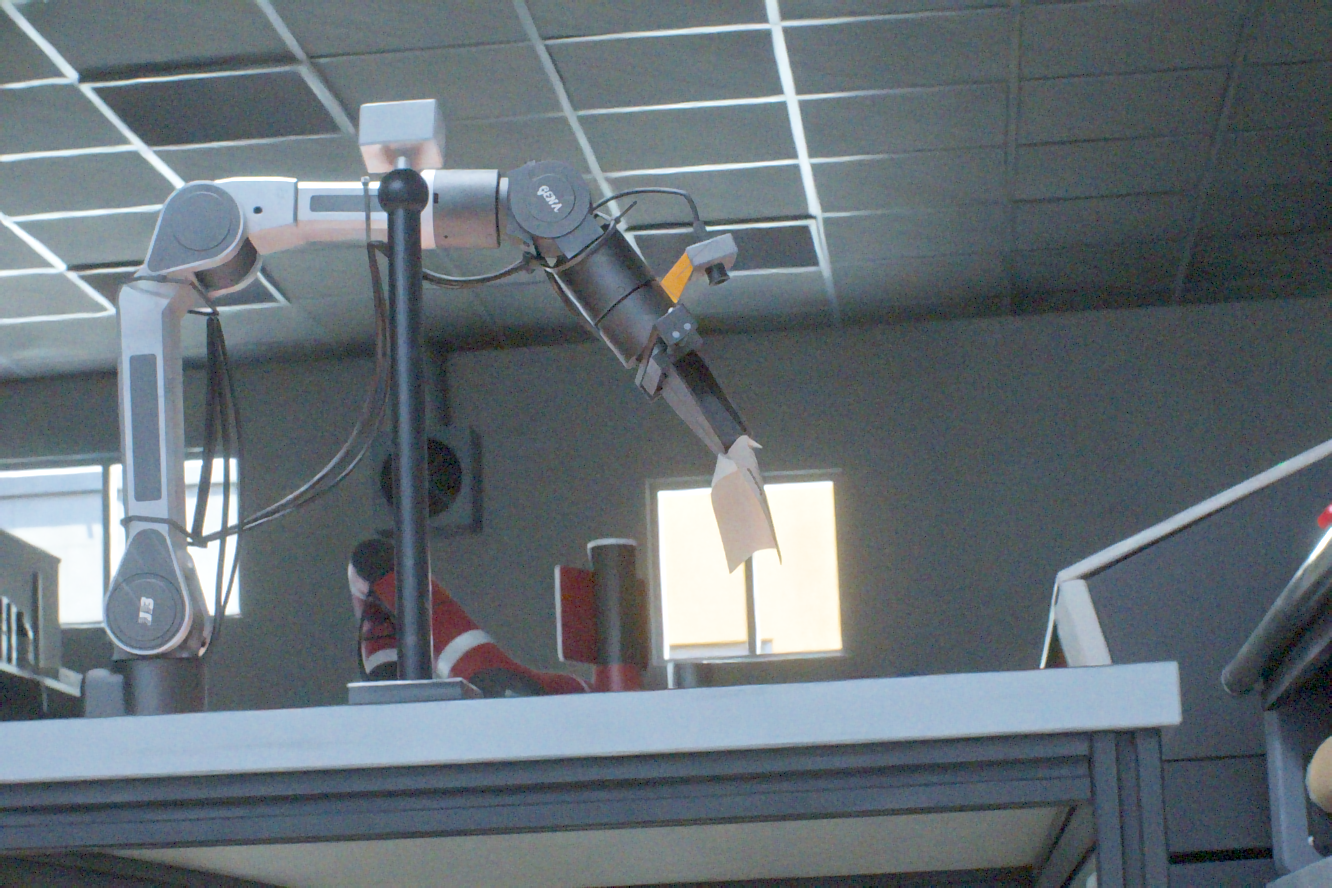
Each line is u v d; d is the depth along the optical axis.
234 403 2.172
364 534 10.513
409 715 1.441
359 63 7.409
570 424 10.507
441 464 10.500
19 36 7.080
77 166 8.164
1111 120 8.144
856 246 9.384
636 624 4.937
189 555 2.112
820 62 7.553
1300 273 9.956
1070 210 9.055
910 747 1.422
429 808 1.442
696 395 2.097
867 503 10.338
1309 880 2.509
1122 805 1.414
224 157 8.149
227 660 10.480
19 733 1.460
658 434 10.466
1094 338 10.361
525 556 10.434
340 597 10.479
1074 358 10.355
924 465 10.341
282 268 9.356
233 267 2.121
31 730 1.459
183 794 1.455
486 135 8.056
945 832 2.175
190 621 2.040
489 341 10.469
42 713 8.001
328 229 2.114
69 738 1.457
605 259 2.089
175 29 7.089
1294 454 10.206
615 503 10.435
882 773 1.429
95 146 7.988
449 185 2.103
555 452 10.494
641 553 10.391
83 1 6.864
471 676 4.803
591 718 1.431
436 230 2.105
